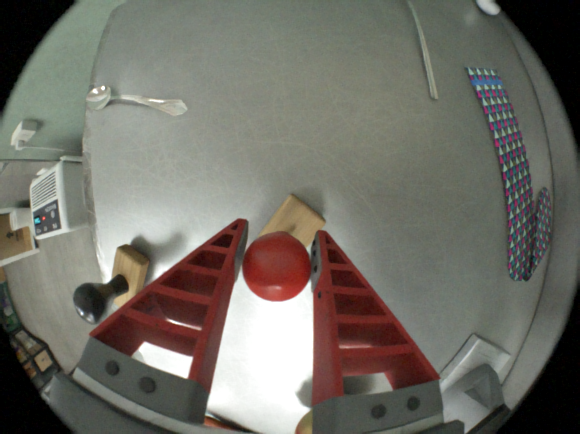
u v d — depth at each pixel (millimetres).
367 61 143
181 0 134
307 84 148
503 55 125
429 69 137
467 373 164
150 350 182
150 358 184
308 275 94
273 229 143
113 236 167
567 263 107
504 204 153
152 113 152
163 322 55
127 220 164
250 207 160
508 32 107
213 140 155
